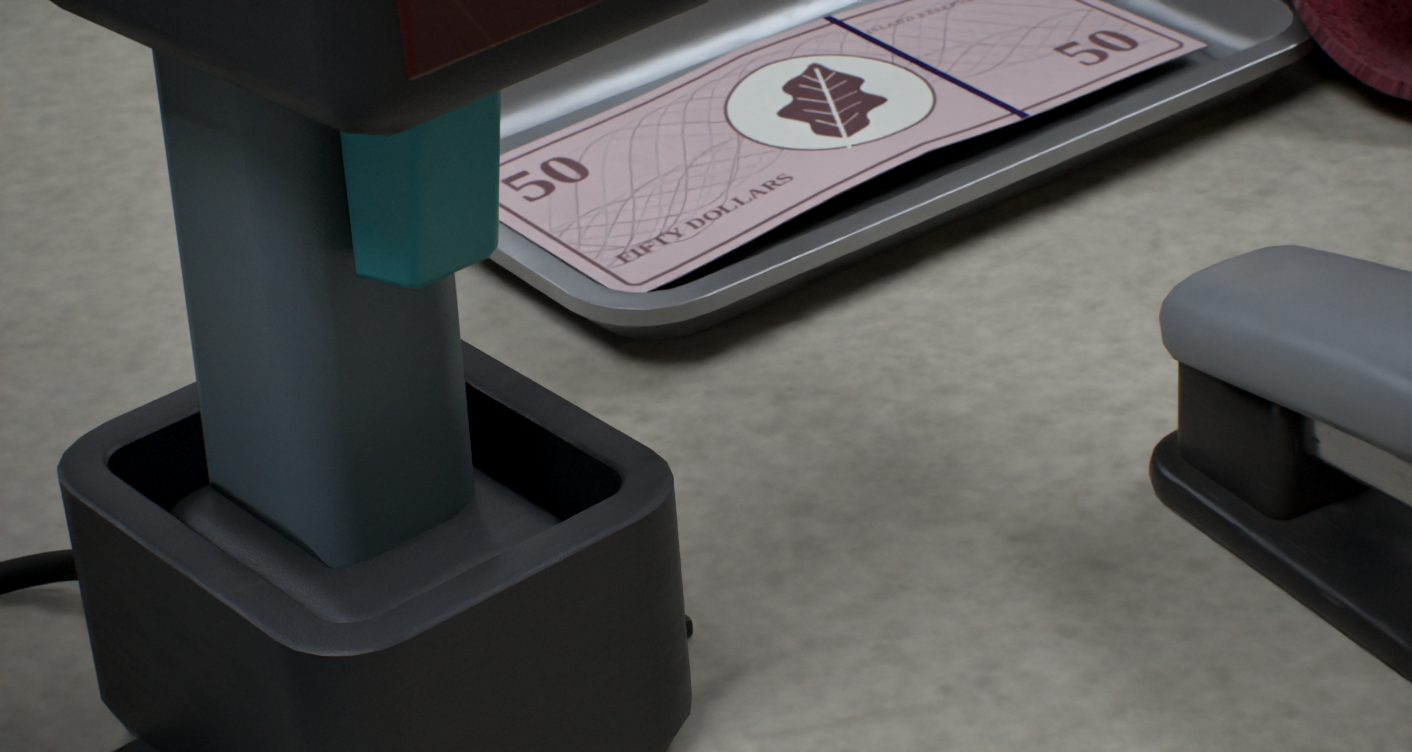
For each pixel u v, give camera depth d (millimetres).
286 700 515
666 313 653
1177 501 605
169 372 675
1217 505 597
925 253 695
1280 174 712
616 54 765
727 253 696
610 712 542
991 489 620
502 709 526
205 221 518
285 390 521
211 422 544
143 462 563
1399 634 561
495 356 672
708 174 716
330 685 508
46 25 816
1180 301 592
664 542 537
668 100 745
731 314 673
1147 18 773
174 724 551
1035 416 639
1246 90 736
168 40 467
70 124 771
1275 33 746
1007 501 616
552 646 528
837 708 567
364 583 533
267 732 524
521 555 522
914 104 734
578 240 699
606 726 542
